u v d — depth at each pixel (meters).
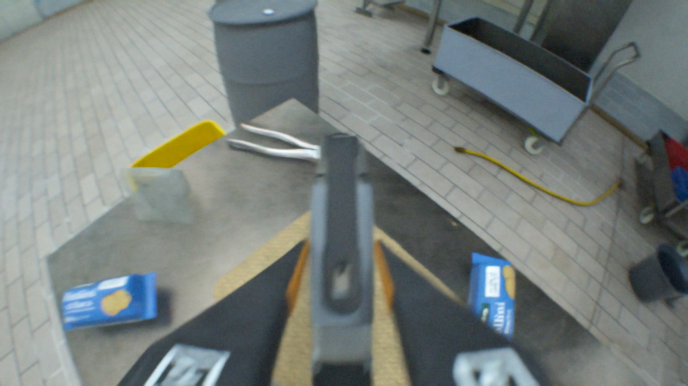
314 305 0.157
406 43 2.388
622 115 1.867
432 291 0.105
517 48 1.666
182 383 0.055
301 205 0.398
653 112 1.622
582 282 1.093
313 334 0.157
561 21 1.376
